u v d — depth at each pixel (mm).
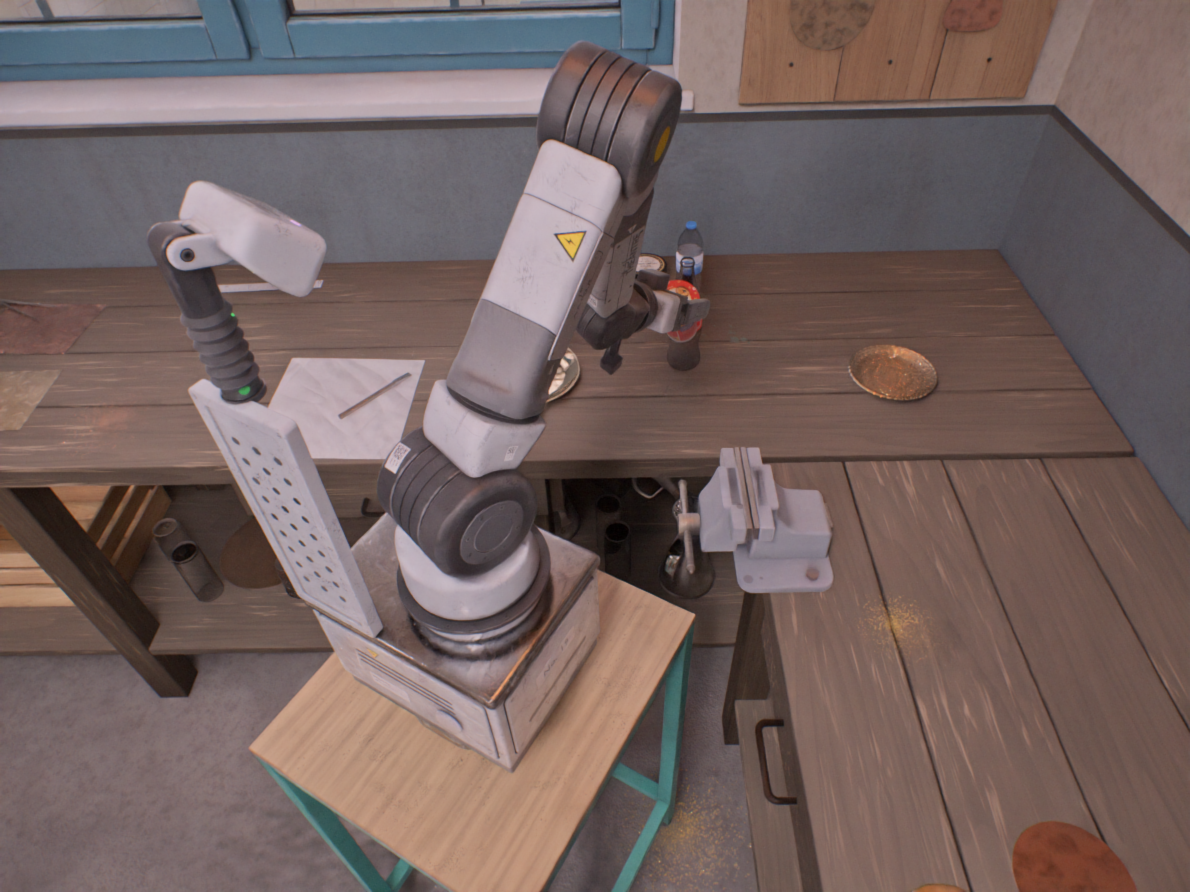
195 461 1248
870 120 1452
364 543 885
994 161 1509
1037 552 1082
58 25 1451
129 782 1722
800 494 1071
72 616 1775
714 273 1597
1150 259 1180
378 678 883
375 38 1447
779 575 1048
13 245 1641
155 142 1483
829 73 1372
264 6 1408
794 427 1270
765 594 1071
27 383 1397
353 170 1523
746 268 1607
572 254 633
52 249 1648
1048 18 1308
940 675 954
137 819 1666
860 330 1450
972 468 1197
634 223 780
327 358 1426
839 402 1311
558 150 622
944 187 1547
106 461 1253
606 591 1115
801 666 968
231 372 586
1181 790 852
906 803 849
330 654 1936
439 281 1600
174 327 1509
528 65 1502
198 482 1267
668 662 1034
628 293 903
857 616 1016
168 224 522
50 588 1744
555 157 623
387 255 1658
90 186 1547
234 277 1630
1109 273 1279
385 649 798
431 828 892
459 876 855
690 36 1349
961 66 1363
